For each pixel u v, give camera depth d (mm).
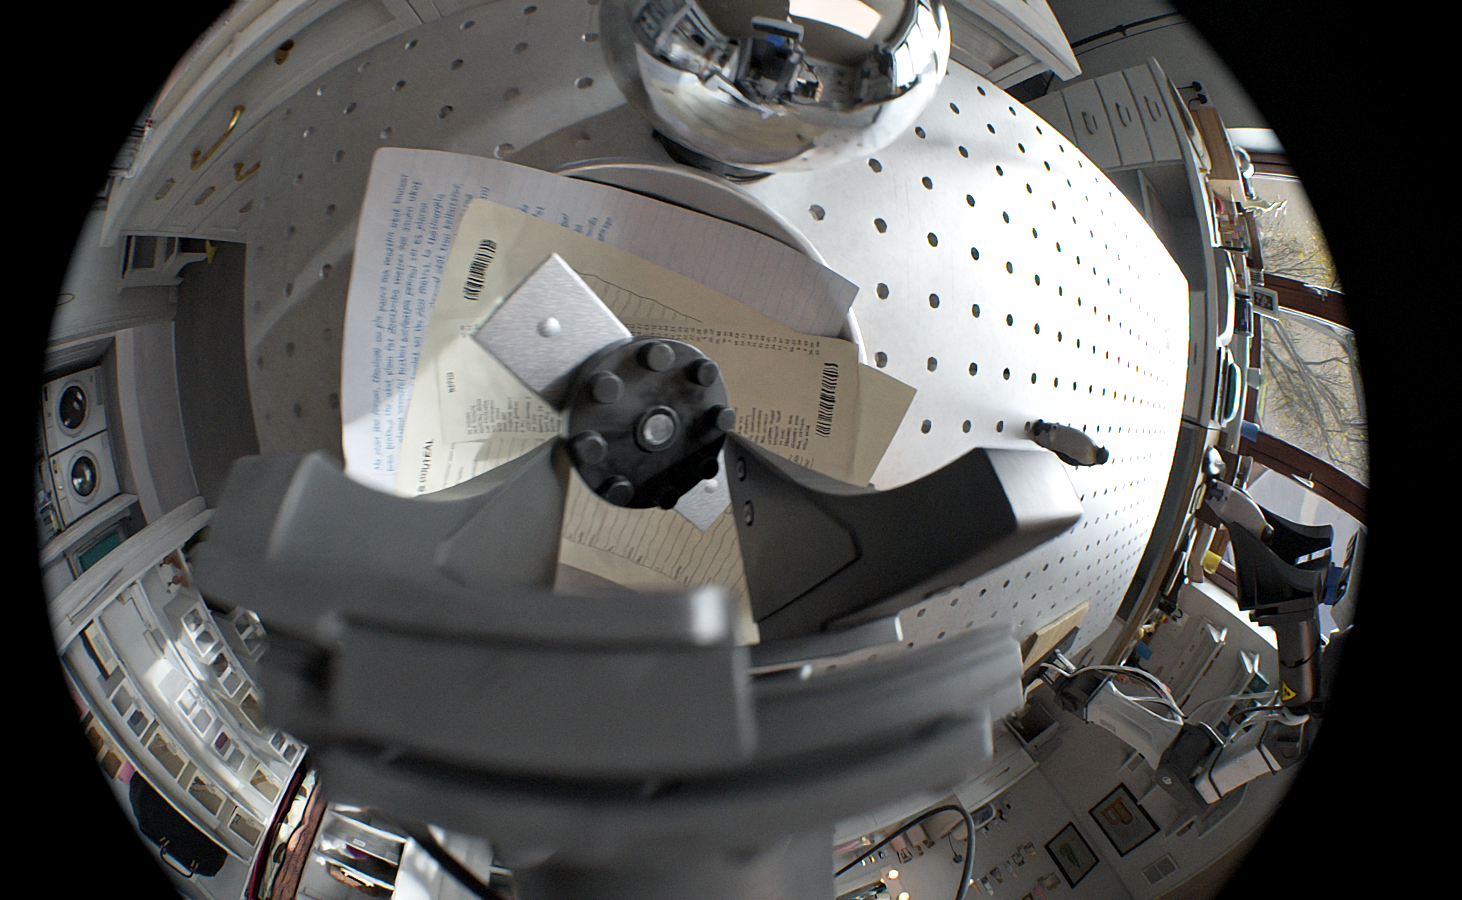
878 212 205
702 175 153
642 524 255
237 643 791
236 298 603
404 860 744
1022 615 400
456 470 210
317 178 121
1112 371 289
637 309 208
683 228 191
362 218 110
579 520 247
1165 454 400
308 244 141
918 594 52
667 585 263
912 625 344
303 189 120
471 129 146
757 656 66
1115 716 253
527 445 224
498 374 202
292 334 161
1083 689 345
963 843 1059
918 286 227
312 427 189
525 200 148
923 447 272
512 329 98
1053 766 1183
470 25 104
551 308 102
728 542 255
